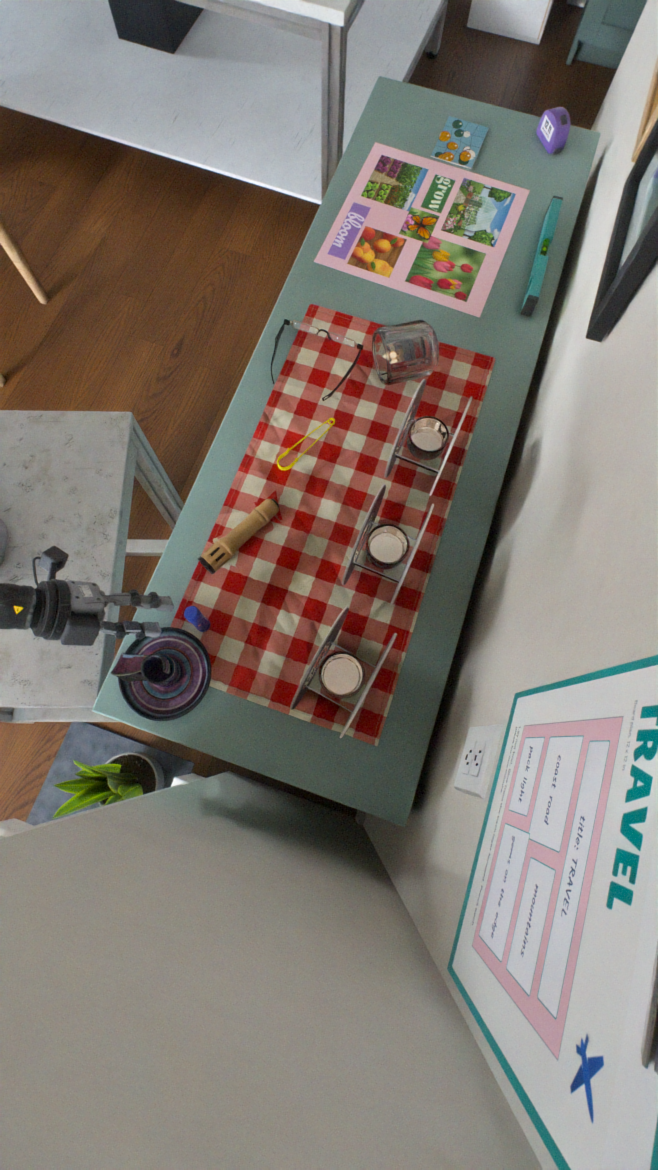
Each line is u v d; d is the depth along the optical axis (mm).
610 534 445
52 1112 198
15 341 1917
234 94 1934
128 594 718
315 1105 254
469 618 915
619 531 429
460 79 2299
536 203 1079
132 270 2008
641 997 231
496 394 958
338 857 864
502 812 459
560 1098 261
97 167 2143
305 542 877
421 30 2036
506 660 619
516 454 987
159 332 1935
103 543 903
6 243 1715
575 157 1113
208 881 519
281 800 1310
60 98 1919
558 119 1068
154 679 782
